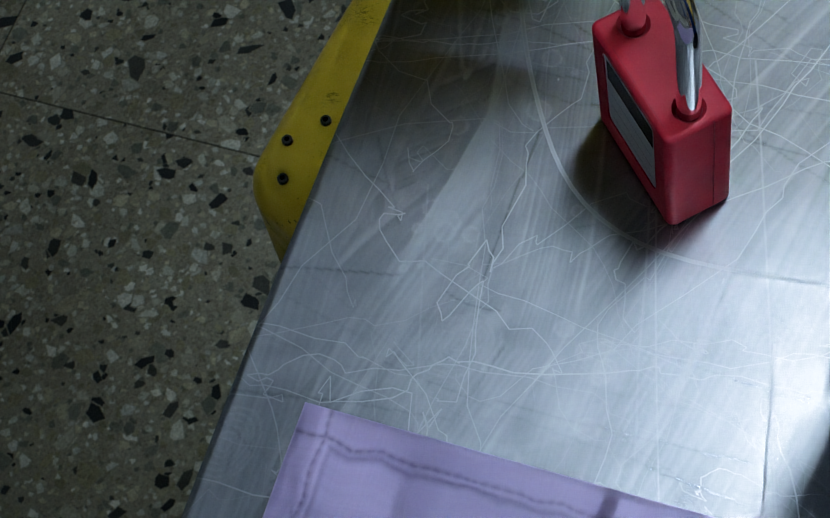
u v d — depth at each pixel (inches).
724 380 16.22
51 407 54.02
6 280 55.72
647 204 16.91
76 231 56.36
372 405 16.15
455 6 17.79
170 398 54.11
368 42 41.58
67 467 53.26
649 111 15.27
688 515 15.71
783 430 16.04
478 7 17.79
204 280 55.63
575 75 17.46
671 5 13.78
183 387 54.24
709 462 15.93
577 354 16.33
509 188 16.99
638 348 16.35
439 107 17.34
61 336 54.94
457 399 16.17
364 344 16.38
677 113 15.26
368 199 16.96
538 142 17.18
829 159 17.09
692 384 16.21
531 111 17.31
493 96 17.38
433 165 17.09
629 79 15.40
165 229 56.34
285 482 15.84
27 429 53.74
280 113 57.94
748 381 16.22
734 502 15.78
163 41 59.11
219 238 56.19
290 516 15.72
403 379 16.25
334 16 59.37
